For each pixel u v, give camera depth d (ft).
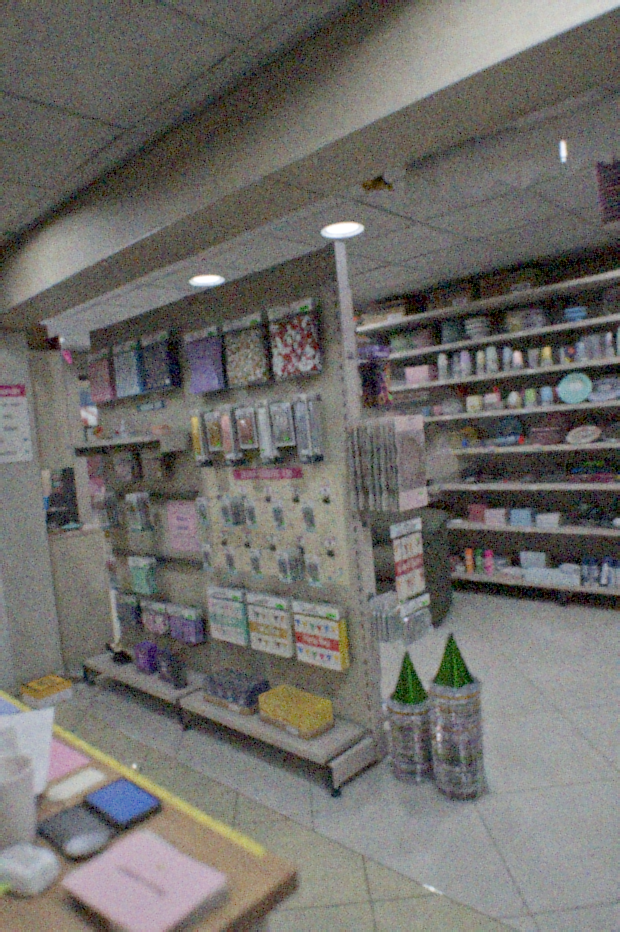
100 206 8.138
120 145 7.245
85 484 22.244
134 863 2.412
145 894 2.233
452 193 9.801
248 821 7.494
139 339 11.113
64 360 21.784
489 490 17.185
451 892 6.018
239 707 9.271
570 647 12.086
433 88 4.701
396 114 5.017
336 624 8.329
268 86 5.873
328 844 6.936
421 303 17.773
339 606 8.456
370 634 8.323
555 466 15.174
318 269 8.273
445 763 7.585
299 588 9.121
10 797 2.613
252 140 6.092
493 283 15.150
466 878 6.191
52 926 2.192
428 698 8.126
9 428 12.042
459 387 17.506
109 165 7.744
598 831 6.679
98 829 2.756
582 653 11.726
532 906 5.722
